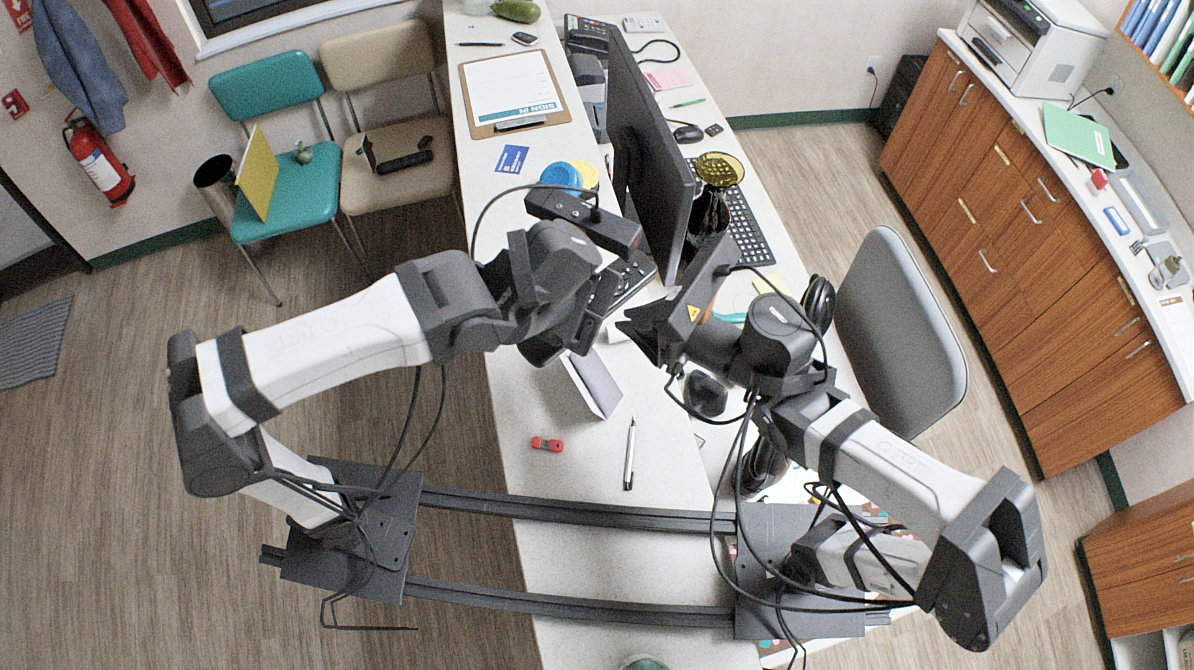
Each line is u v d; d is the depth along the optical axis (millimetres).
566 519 765
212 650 1532
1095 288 1398
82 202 1923
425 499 774
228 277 2269
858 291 1271
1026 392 1805
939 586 367
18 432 1861
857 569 529
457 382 2038
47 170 1688
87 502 1743
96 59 1329
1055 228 1527
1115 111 1438
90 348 2090
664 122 1025
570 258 464
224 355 365
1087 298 1441
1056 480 1825
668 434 856
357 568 718
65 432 1882
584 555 770
